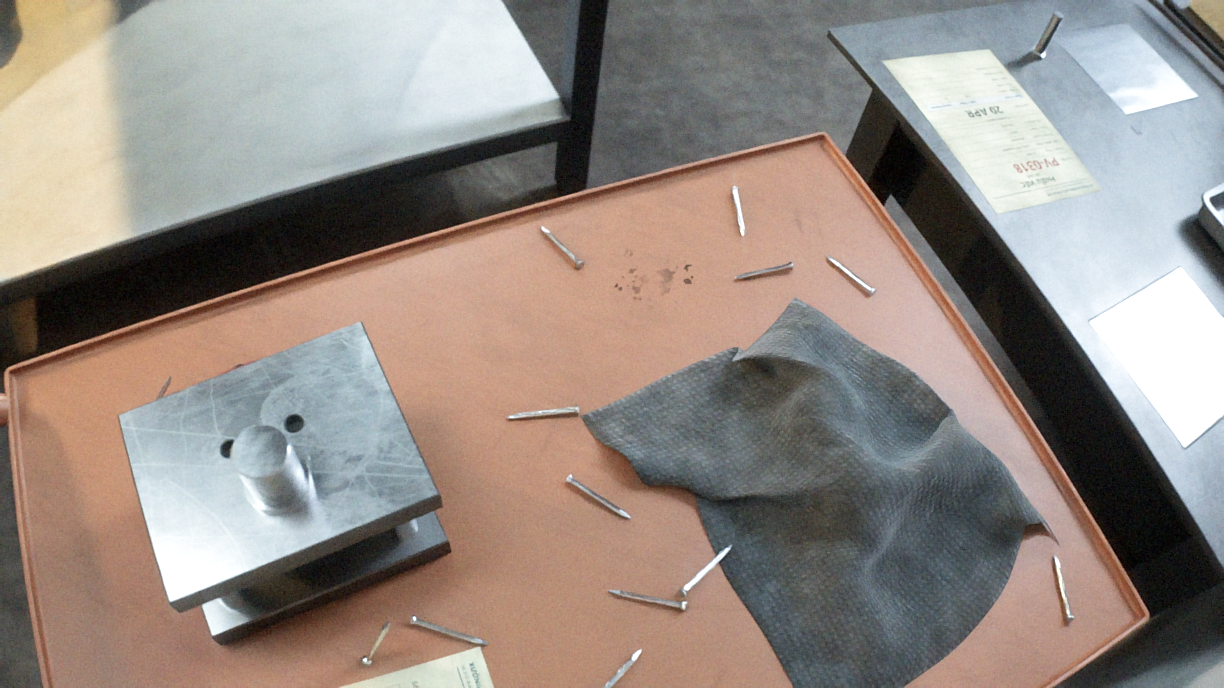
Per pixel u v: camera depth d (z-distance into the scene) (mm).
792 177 756
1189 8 1010
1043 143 804
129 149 1446
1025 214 749
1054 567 580
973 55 868
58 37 1606
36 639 488
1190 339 691
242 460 429
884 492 548
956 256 931
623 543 571
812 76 2034
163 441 476
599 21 1390
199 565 440
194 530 450
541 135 1568
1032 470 621
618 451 606
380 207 1714
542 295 669
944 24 894
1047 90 854
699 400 630
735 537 577
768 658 536
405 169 1498
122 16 1646
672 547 572
